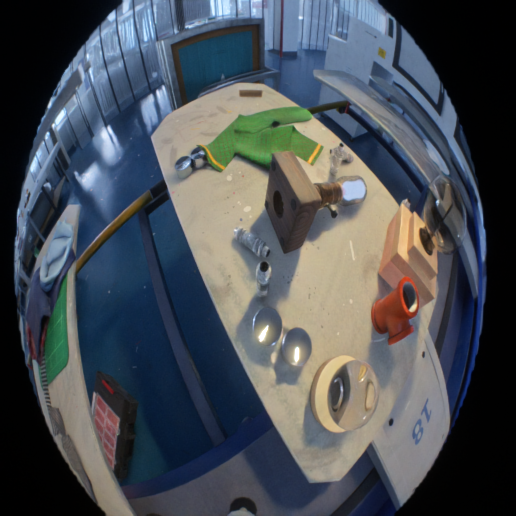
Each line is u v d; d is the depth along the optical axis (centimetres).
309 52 397.2
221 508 19.9
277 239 29.4
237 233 28.1
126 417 76.4
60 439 11.6
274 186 25.9
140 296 118.1
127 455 70.8
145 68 226.0
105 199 162.6
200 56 76.2
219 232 30.3
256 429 31.1
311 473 16.5
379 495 21.1
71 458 10.5
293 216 22.6
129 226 143.2
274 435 25.6
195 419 89.1
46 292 25.7
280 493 21.1
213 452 34.4
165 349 104.6
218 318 111.8
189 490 21.2
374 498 21.2
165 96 261.9
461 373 19.6
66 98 18.2
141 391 93.6
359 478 19.8
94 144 238.5
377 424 17.7
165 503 19.1
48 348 20.8
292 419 19.7
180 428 86.5
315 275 26.9
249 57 92.1
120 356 101.3
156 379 97.2
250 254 28.6
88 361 97.2
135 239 137.2
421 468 11.0
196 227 30.9
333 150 36.2
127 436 72.6
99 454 15.2
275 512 19.4
